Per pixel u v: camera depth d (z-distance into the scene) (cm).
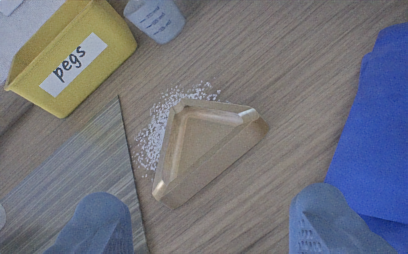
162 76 41.9
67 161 44.3
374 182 17.1
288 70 29.0
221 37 38.5
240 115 26.6
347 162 18.7
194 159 28.8
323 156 22.5
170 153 29.9
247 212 23.7
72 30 46.1
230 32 37.9
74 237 12.1
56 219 38.1
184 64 40.2
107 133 41.9
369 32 25.9
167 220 28.0
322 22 29.7
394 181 16.6
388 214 16.3
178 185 26.4
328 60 26.9
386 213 16.3
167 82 40.3
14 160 57.0
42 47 58.2
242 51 34.6
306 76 27.4
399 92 19.2
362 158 18.2
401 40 21.1
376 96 20.0
